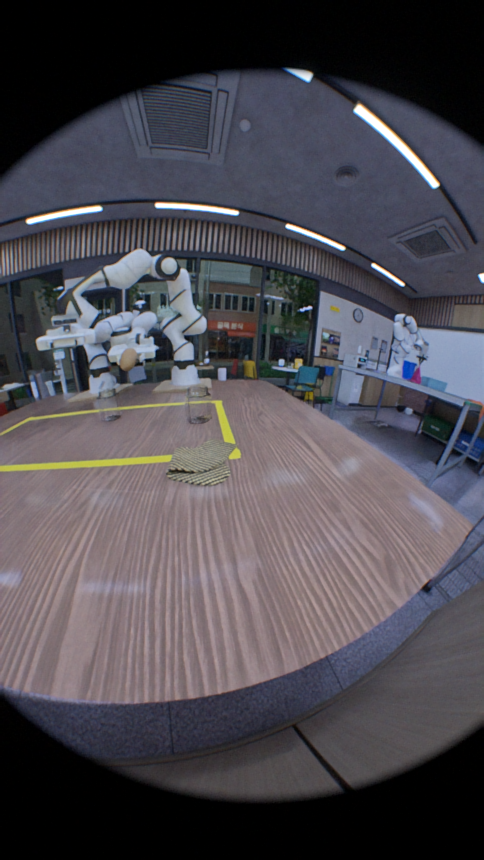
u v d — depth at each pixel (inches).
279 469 13.49
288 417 23.94
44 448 12.09
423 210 36.32
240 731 7.66
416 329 55.26
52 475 9.28
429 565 5.90
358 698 8.24
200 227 72.61
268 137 22.15
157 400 28.17
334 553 7.34
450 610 13.52
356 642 17.47
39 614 2.68
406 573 5.84
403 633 16.91
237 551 7.39
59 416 19.97
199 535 7.94
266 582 6.12
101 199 36.38
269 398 32.34
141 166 27.26
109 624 3.51
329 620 4.62
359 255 93.08
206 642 3.84
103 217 47.97
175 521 8.46
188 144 22.35
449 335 63.59
